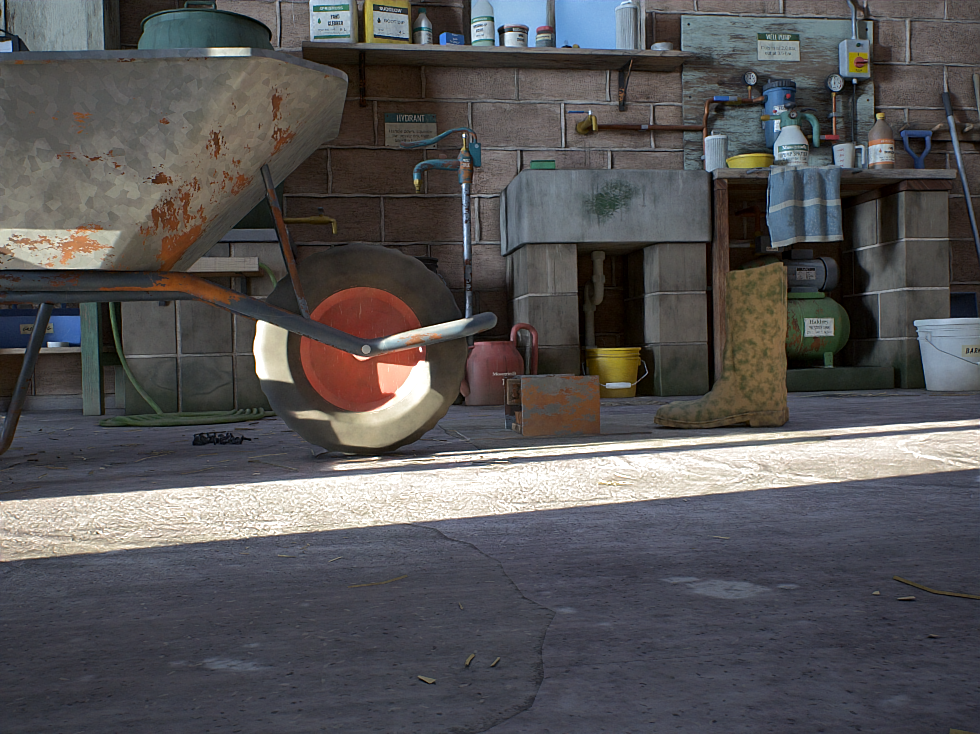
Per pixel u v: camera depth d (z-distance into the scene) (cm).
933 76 436.4
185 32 331.4
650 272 375.4
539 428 200.0
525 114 407.6
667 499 113.4
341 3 378.2
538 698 49.0
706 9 419.4
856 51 421.4
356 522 102.8
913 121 435.0
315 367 170.3
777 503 108.5
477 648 57.5
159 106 137.9
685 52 395.6
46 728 46.5
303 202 394.1
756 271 211.0
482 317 171.8
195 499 123.2
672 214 363.0
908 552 81.3
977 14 439.1
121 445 207.7
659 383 367.9
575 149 410.6
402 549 87.6
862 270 410.8
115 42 373.1
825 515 100.1
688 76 416.3
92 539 96.6
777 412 212.2
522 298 369.7
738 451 164.5
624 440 189.5
